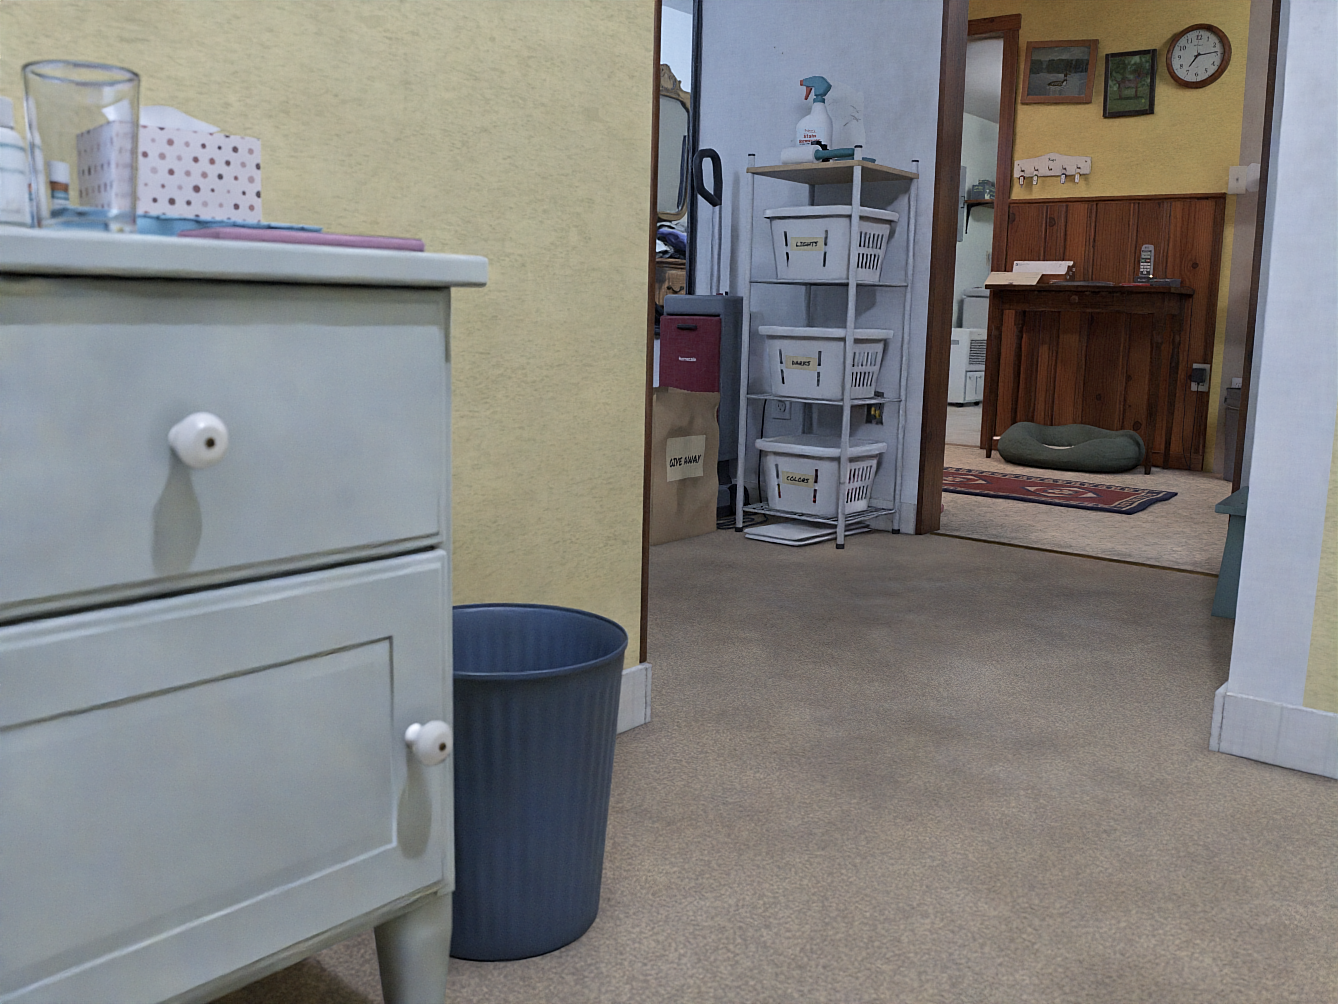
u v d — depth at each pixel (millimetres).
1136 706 1842
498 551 1468
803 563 2869
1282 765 1589
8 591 610
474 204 1371
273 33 1145
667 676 1949
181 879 707
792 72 3390
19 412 604
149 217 807
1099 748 1655
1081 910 1191
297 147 1182
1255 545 1598
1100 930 1151
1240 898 1218
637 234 1599
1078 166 5095
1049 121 5171
